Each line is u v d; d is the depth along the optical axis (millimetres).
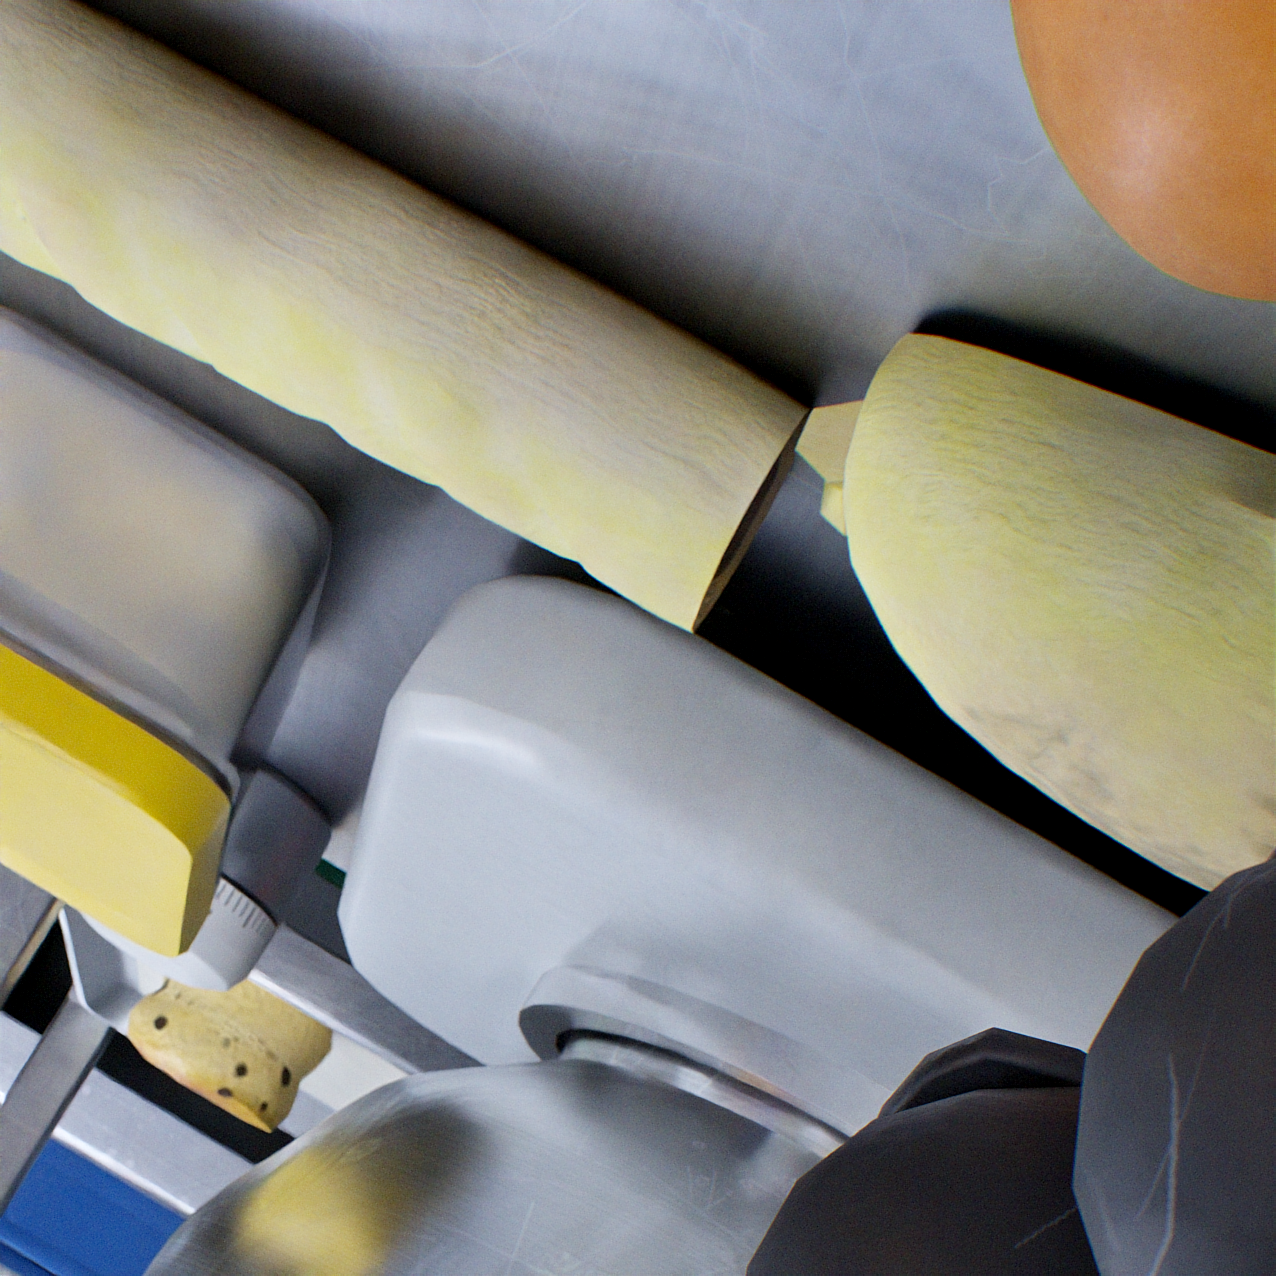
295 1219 614
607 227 449
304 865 892
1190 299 378
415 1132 622
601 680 544
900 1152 133
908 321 423
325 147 467
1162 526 390
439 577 639
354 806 866
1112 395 402
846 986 555
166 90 467
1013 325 408
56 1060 1375
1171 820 410
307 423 598
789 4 368
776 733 541
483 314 458
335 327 464
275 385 487
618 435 455
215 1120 3058
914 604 419
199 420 633
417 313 459
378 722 770
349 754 816
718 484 454
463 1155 609
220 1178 2347
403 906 703
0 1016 2362
